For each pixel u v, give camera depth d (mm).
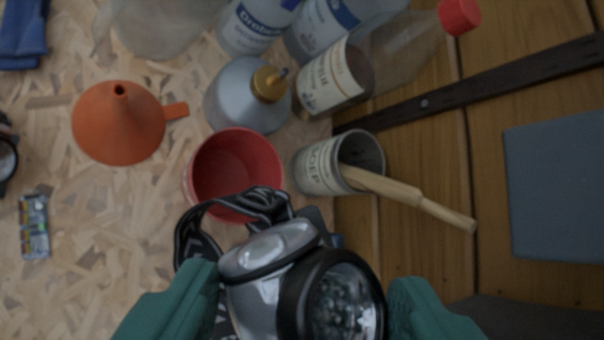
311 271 89
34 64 266
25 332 244
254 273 92
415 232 339
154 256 320
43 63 284
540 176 143
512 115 257
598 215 119
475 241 287
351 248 430
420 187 339
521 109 251
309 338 79
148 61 342
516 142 155
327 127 466
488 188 273
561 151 135
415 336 76
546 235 138
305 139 442
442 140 319
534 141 147
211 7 392
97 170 302
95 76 311
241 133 313
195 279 87
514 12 257
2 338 228
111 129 279
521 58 241
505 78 253
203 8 386
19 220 253
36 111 277
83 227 288
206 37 383
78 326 271
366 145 377
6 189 255
